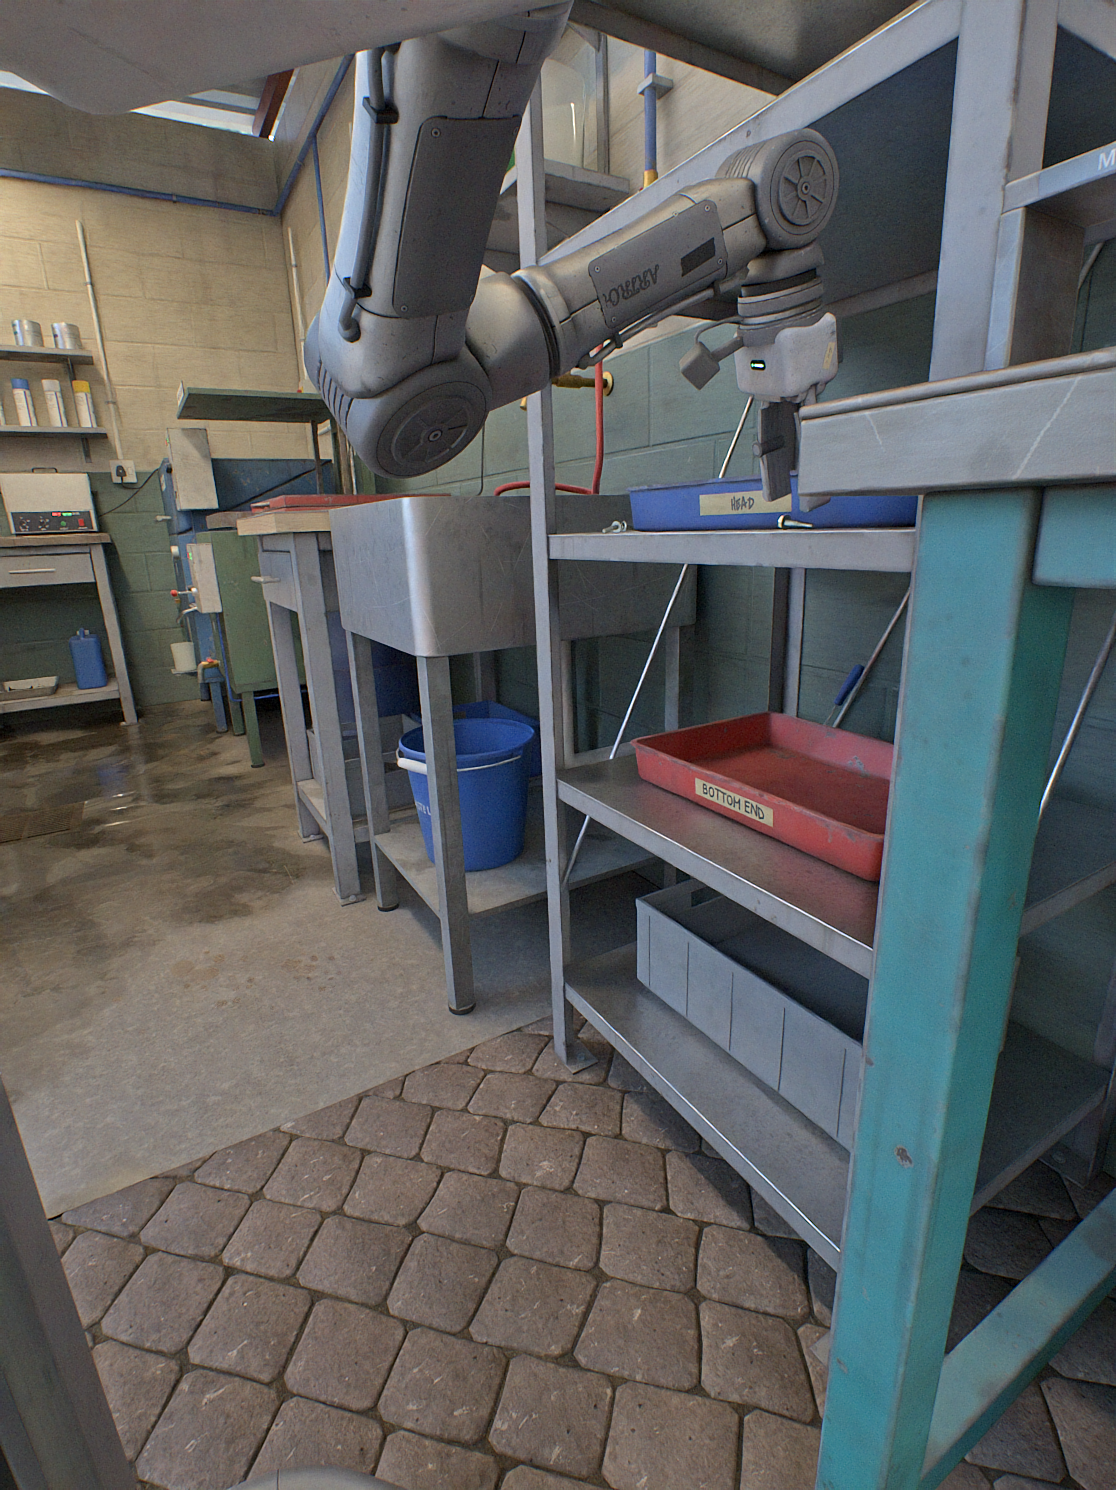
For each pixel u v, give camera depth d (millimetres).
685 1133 1032
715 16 873
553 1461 668
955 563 319
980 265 432
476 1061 1189
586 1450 675
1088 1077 894
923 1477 511
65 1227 916
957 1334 759
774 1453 667
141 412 3549
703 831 841
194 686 3953
